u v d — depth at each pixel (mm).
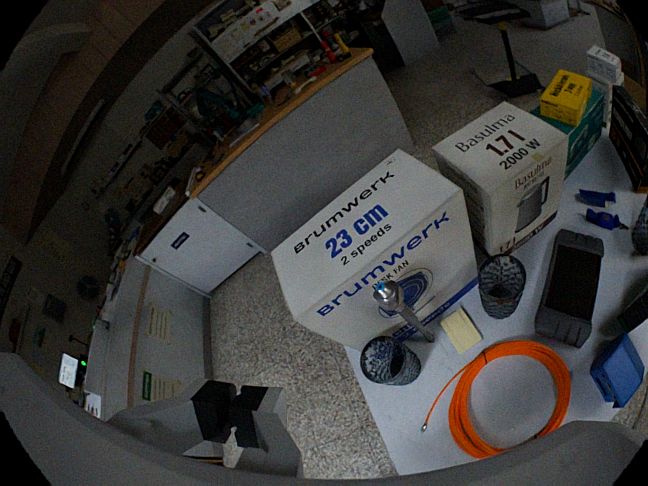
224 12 2468
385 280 345
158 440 52
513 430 307
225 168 1636
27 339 1391
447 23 2727
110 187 3393
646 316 178
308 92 1463
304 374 1441
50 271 2227
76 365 1891
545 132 323
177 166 3109
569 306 334
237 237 2090
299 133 1655
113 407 946
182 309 2013
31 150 1360
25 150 1298
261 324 1854
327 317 350
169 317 1826
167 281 2044
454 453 341
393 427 430
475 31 2639
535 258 447
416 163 357
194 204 1768
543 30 1888
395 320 436
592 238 352
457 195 296
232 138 1735
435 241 335
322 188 2000
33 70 677
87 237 3199
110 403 946
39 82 931
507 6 1217
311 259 369
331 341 1473
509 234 426
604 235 360
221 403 70
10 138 908
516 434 299
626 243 313
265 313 1893
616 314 280
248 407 66
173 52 2585
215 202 1768
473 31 2665
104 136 2860
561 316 335
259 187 1817
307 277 354
